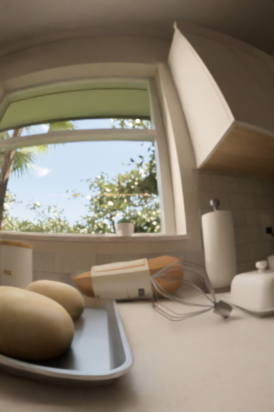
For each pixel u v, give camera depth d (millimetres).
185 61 713
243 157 650
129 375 108
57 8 784
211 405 55
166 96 895
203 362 116
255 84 576
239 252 680
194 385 83
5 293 134
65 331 138
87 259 628
